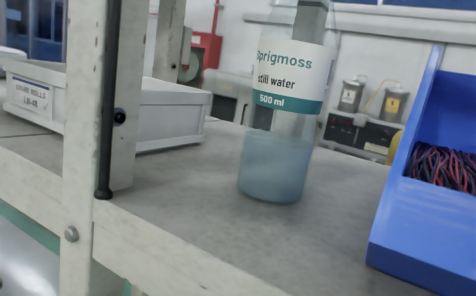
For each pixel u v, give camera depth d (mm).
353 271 208
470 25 2666
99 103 229
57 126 366
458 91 423
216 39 3735
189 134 422
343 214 297
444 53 2778
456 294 182
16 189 304
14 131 360
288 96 265
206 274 200
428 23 2806
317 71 263
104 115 228
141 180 291
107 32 218
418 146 398
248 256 204
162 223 224
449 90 428
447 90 429
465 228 157
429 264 160
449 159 341
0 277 803
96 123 232
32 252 968
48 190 275
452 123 431
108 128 231
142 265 230
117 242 240
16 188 304
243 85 3043
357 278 202
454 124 430
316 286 186
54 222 279
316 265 208
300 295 176
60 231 276
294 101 267
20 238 1021
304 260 211
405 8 2907
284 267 199
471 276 152
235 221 247
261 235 233
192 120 420
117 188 262
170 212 242
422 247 161
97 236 251
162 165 339
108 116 229
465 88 419
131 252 234
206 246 207
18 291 816
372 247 178
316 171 421
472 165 329
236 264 194
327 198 331
